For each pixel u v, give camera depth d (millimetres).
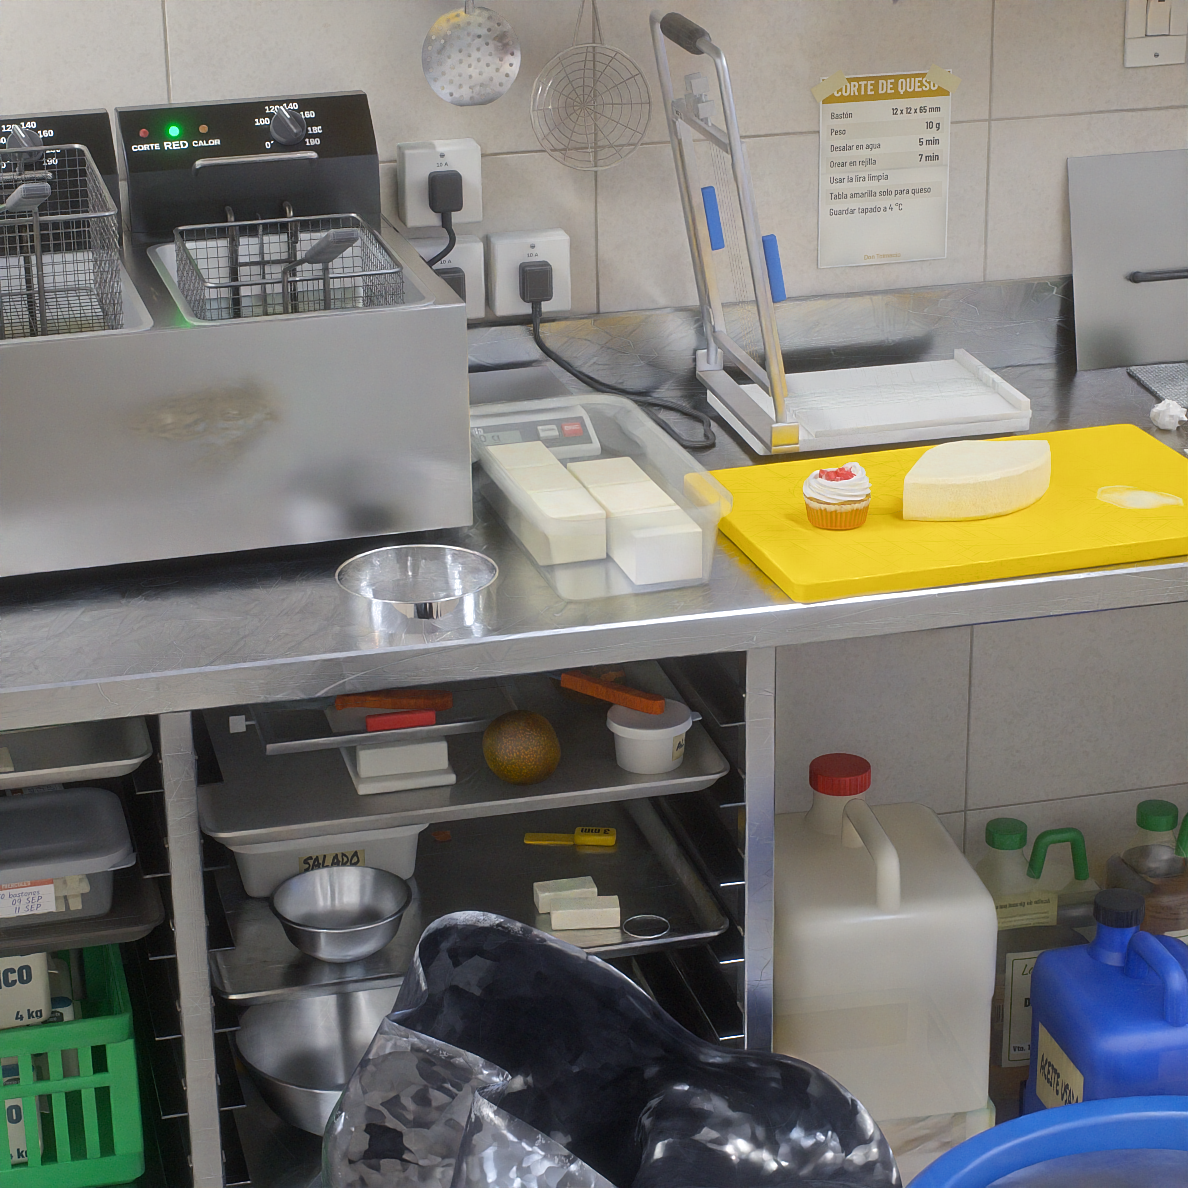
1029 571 2705
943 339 3296
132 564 2770
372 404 2727
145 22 2978
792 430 2973
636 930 2984
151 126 2934
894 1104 3078
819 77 3174
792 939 2993
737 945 2949
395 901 2973
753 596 2668
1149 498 2840
